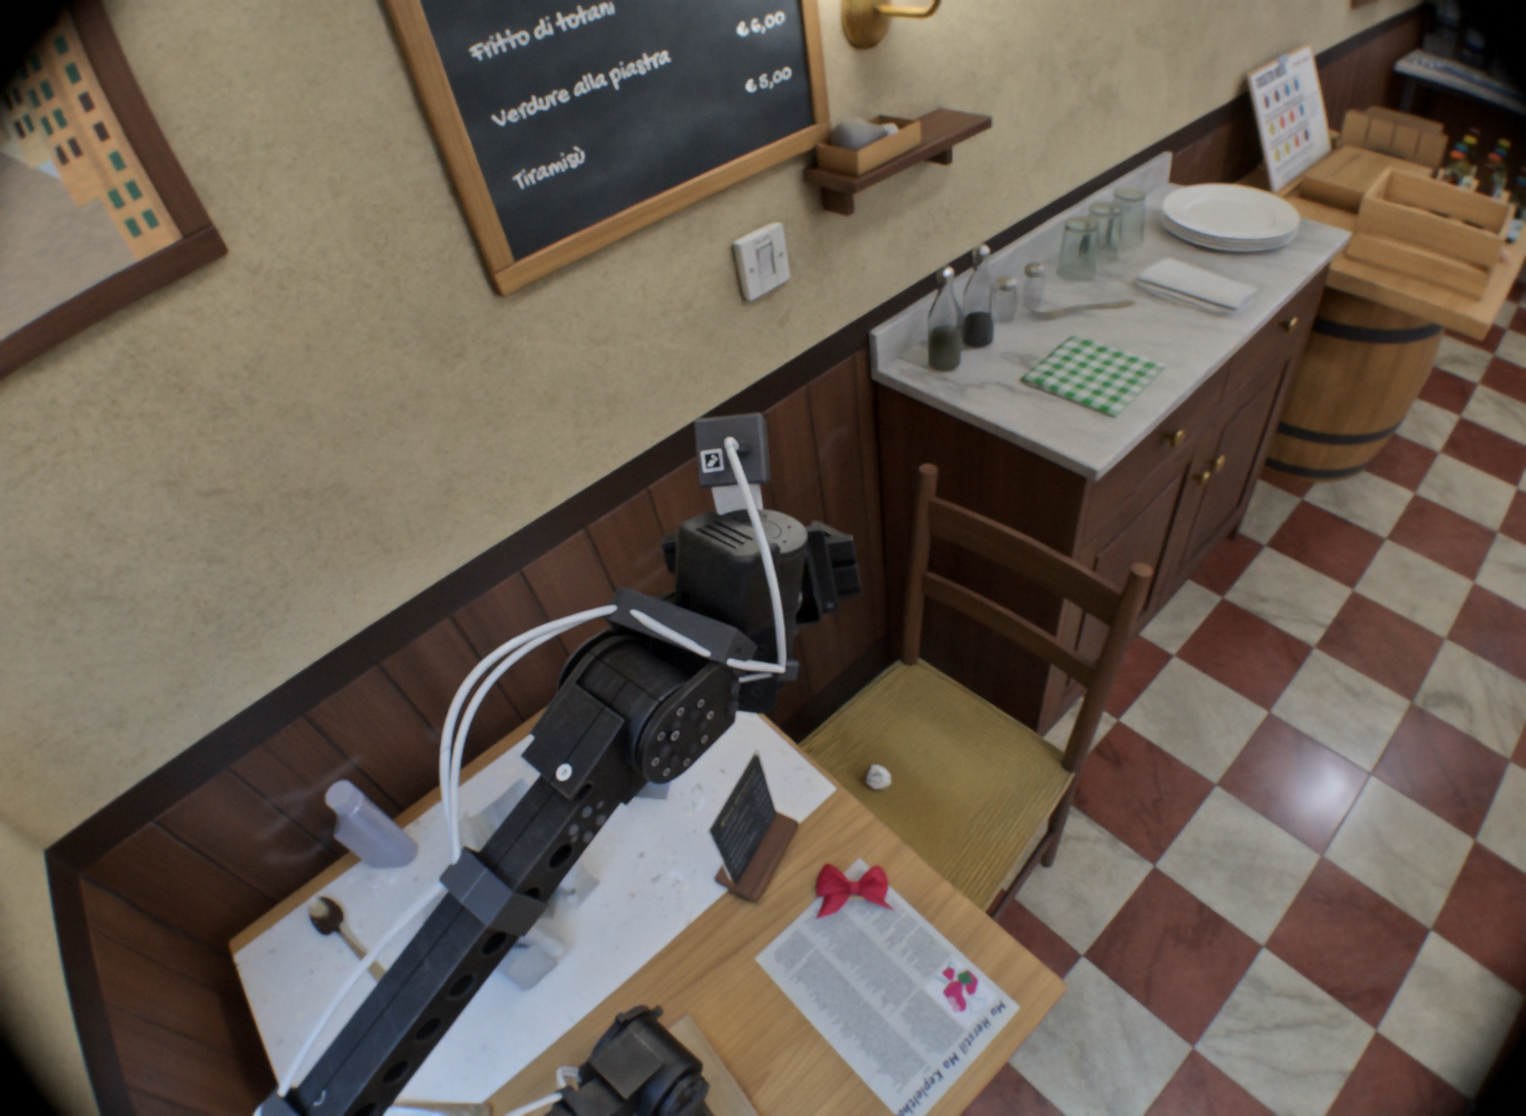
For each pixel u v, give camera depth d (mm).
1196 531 1756
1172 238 1514
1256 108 1763
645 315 998
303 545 842
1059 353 1280
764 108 945
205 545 768
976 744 1306
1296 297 1445
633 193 888
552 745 403
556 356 942
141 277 605
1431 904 1371
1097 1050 1332
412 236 763
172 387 679
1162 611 1976
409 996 363
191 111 583
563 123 794
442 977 363
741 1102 748
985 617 1244
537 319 901
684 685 404
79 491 661
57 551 669
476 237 799
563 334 934
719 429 470
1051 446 1131
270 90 615
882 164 1014
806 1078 764
